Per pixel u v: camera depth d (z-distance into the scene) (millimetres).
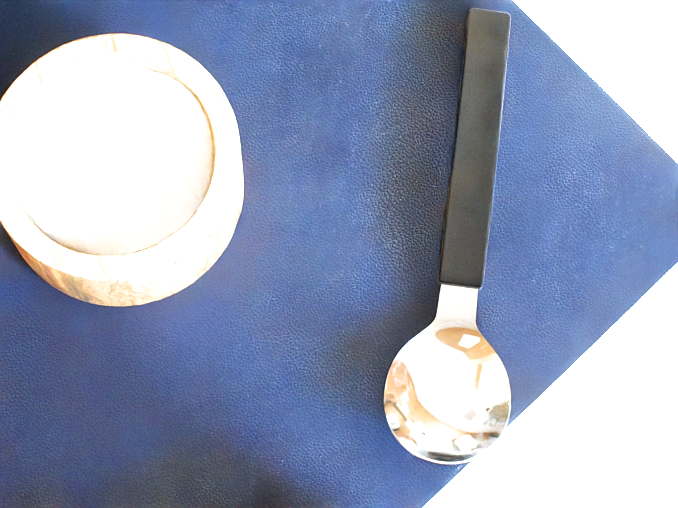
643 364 579
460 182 579
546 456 570
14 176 555
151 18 608
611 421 574
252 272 582
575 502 566
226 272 582
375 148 595
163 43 562
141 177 557
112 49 561
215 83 558
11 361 571
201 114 558
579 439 572
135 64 565
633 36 614
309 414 569
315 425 568
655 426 573
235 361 573
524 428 572
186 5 609
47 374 570
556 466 569
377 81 603
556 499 566
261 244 585
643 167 596
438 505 565
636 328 583
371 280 582
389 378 562
